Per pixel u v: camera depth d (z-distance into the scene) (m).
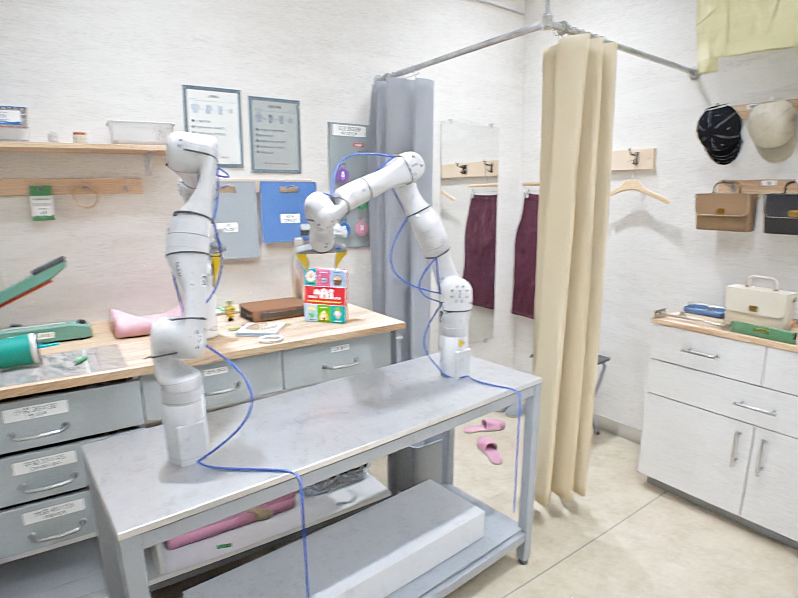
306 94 2.288
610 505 2.139
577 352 1.868
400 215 2.384
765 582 1.652
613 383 2.780
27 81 1.689
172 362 1.109
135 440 1.224
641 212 2.534
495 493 2.249
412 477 2.154
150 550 1.669
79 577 1.512
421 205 1.573
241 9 2.064
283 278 2.367
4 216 1.715
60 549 1.636
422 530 1.605
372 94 2.366
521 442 2.727
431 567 1.566
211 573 1.745
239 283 2.250
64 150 1.704
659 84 2.374
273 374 1.658
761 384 1.811
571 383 1.905
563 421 1.957
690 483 2.069
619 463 2.487
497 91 2.944
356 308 2.155
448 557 1.614
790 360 1.719
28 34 1.666
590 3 2.613
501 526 1.777
